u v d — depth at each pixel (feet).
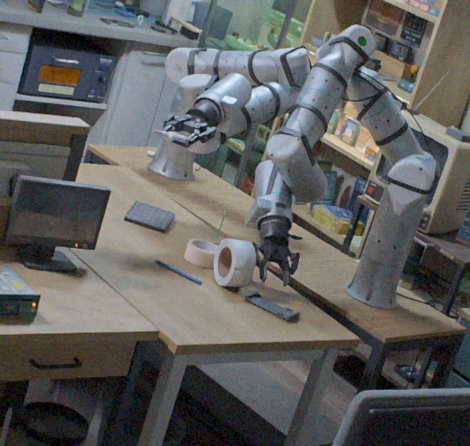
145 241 11.246
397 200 11.426
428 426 8.517
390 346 11.141
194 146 10.932
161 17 19.326
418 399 8.478
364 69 11.653
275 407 12.698
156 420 9.700
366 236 16.319
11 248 10.056
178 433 11.672
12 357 8.762
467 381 14.438
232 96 11.412
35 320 8.926
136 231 11.423
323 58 11.281
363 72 11.462
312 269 12.186
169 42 18.667
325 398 15.323
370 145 17.216
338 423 14.769
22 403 10.788
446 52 15.756
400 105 17.210
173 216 12.013
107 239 11.004
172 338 9.430
